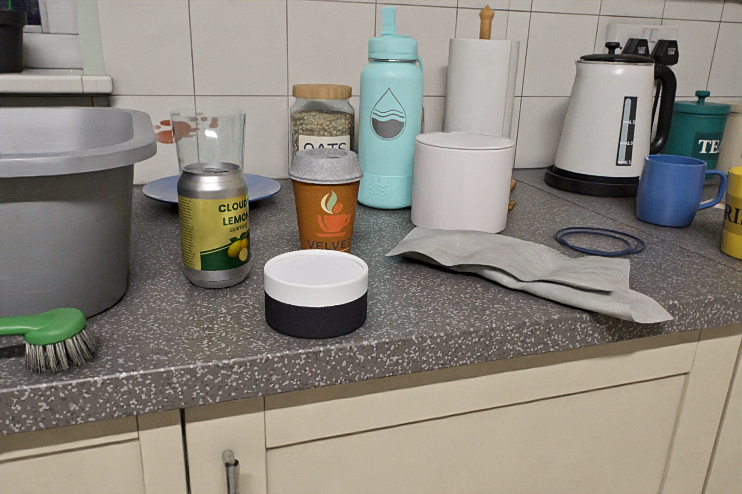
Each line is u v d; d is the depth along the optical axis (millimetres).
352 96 1054
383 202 879
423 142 773
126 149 470
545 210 917
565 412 650
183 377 460
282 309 502
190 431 505
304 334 502
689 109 1138
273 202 910
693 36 1244
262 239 745
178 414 496
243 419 518
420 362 528
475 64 952
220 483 531
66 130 693
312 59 1012
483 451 629
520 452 647
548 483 678
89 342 453
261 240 741
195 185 557
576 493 699
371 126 853
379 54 829
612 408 672
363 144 873
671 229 843
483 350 546
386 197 876
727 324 642
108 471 499
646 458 719
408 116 847
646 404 688
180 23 931
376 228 803
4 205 448
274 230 780
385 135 849
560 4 1126
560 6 1127
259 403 518
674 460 728
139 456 504
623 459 706
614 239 791
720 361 696
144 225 782
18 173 425
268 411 523
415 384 565
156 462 504
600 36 1175
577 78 1020
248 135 1019
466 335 534
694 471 748
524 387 611
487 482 646
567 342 576
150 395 456
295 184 616
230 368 471
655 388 684
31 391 426
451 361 538
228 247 579
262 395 488
